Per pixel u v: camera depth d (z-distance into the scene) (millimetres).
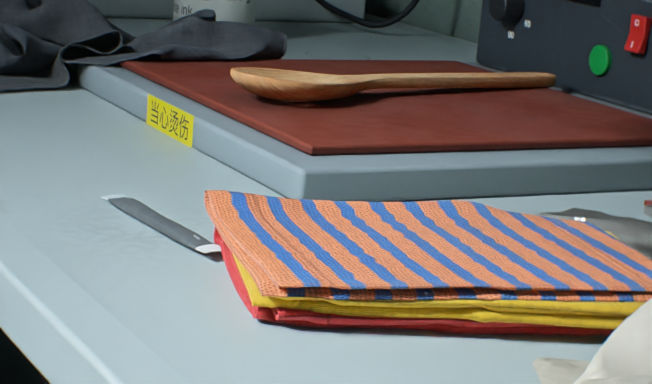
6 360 2763
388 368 541
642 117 989
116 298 596
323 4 1563
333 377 527
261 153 810
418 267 599
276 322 581
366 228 652
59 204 736
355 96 975
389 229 653
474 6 1556
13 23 1125
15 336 609
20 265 629
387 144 826
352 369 537
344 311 571
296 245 615
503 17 1158
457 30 1586
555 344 585
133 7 1488
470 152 852
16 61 1062
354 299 567
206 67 1045
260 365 533
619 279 606
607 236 676
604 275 610
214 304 599
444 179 812
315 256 602
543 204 826
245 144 828
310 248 612
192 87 956
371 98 973
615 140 902
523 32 1163
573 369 541
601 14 1078
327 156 807
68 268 631
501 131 893
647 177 881
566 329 595
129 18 1494
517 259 624
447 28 1603
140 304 591
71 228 694
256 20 1558
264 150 810
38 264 633
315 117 887
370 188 790
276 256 596
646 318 508
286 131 836
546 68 1139
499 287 578
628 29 1053
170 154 873
